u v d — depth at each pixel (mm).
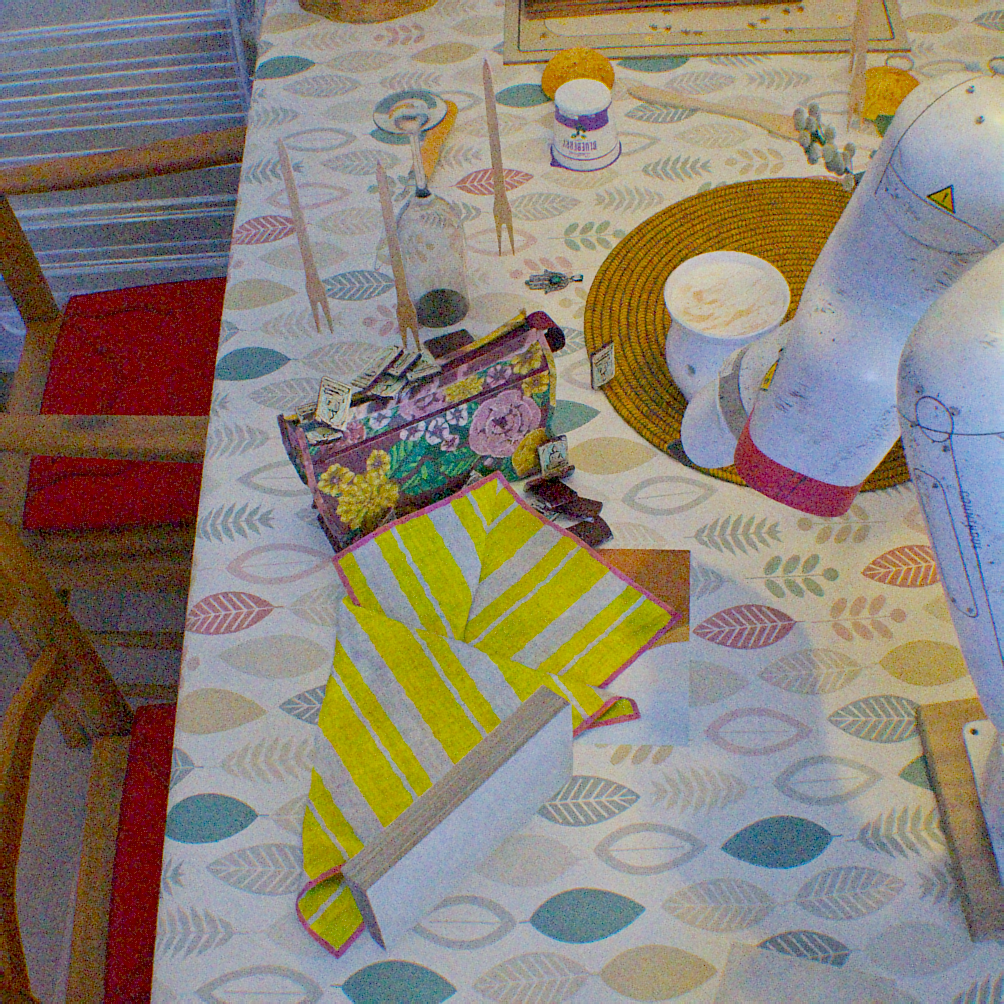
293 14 1647
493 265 1371
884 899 972
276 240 1414
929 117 702
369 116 1522
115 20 1864
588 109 1394
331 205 1440
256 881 1017
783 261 1337
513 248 1370
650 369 1272
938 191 706
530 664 1107
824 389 801
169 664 2065
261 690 1112
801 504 884
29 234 2242
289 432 1126
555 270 1360
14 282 1820
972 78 707
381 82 1557
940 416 649
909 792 1018
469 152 1473
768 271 1185
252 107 1555
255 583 1172
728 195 1398
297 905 989
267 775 1068
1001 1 1571
